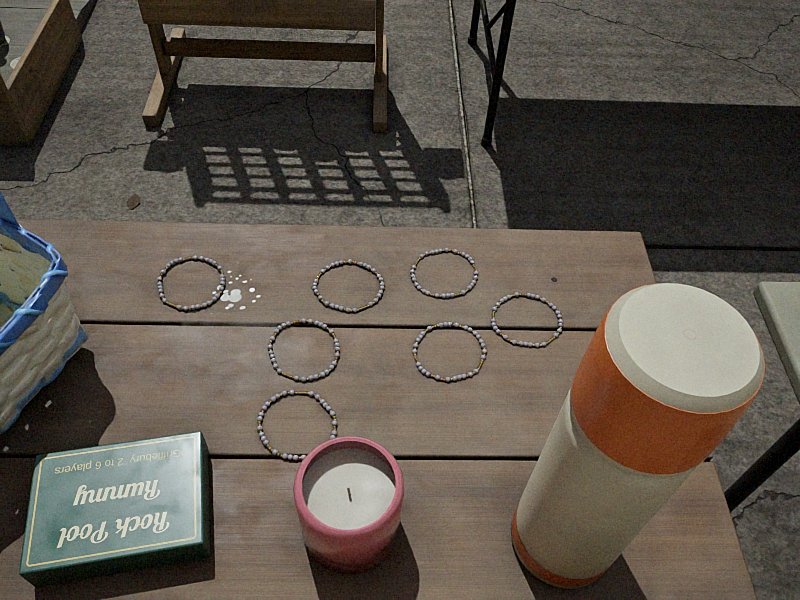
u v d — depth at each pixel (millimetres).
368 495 510
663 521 575
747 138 2101
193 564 537
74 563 503
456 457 606
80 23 2288
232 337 670
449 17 2471
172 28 2330
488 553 553
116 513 527
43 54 1997
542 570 522
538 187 1921
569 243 768
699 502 587
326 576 536
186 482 545
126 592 522
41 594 519
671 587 543
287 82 2173
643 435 345
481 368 661
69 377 635
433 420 624
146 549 511
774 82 2292
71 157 1911
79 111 2036
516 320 698
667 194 1929
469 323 693
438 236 766
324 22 1872
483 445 611
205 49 2054
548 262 749
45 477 542
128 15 2367
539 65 2293
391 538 521
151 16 1851
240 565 538
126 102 2073
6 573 527
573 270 744
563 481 427
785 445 860
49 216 1770
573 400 390
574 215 1860
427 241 760
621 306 352
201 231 755
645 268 750
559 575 514
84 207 1795
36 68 1957
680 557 558
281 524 560
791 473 1420
